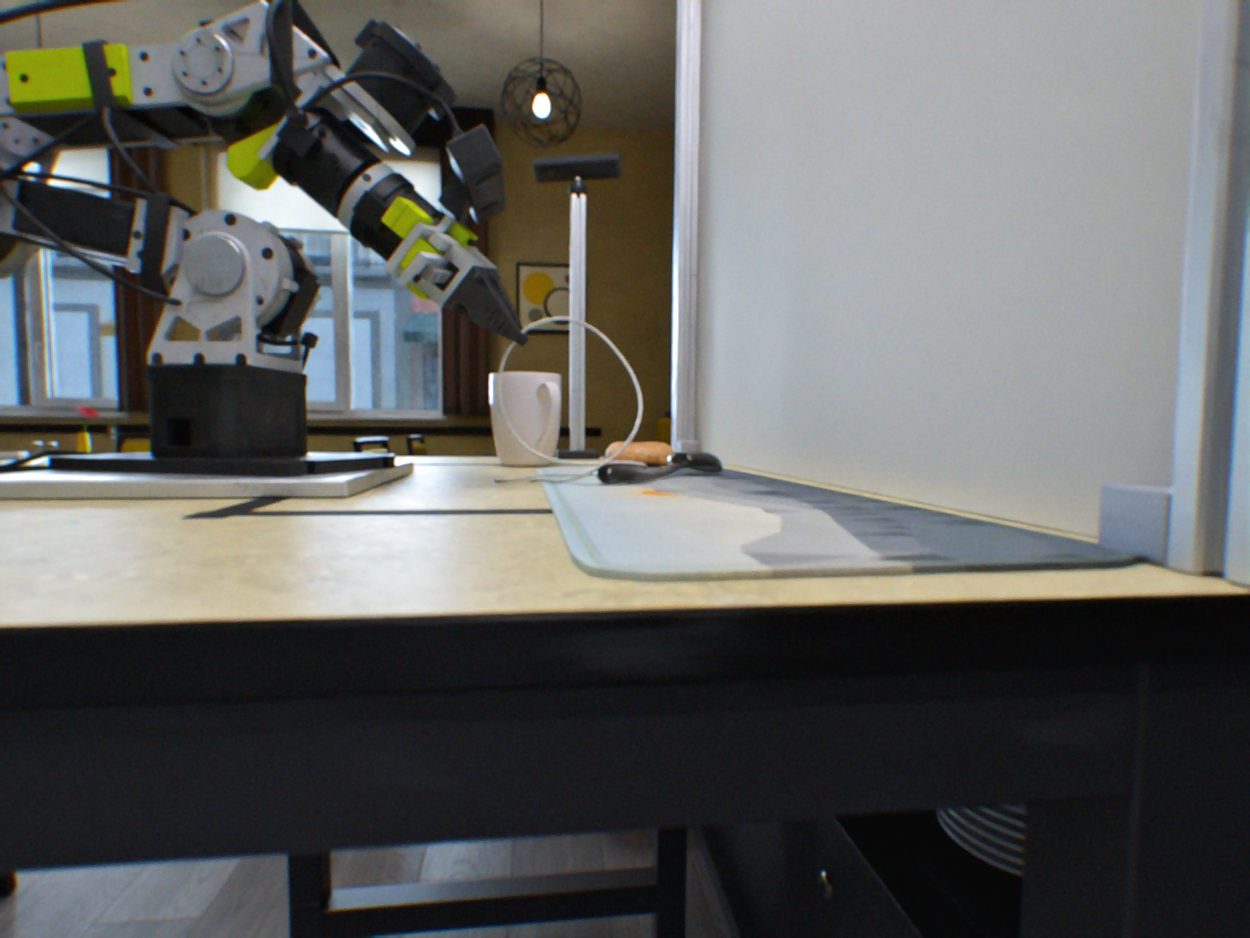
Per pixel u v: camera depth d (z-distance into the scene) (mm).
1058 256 306
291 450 521
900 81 439
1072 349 298
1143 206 263
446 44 3380
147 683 157
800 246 605
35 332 4199
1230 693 206
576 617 169
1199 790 206
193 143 4000
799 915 809
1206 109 208
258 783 171
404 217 450
